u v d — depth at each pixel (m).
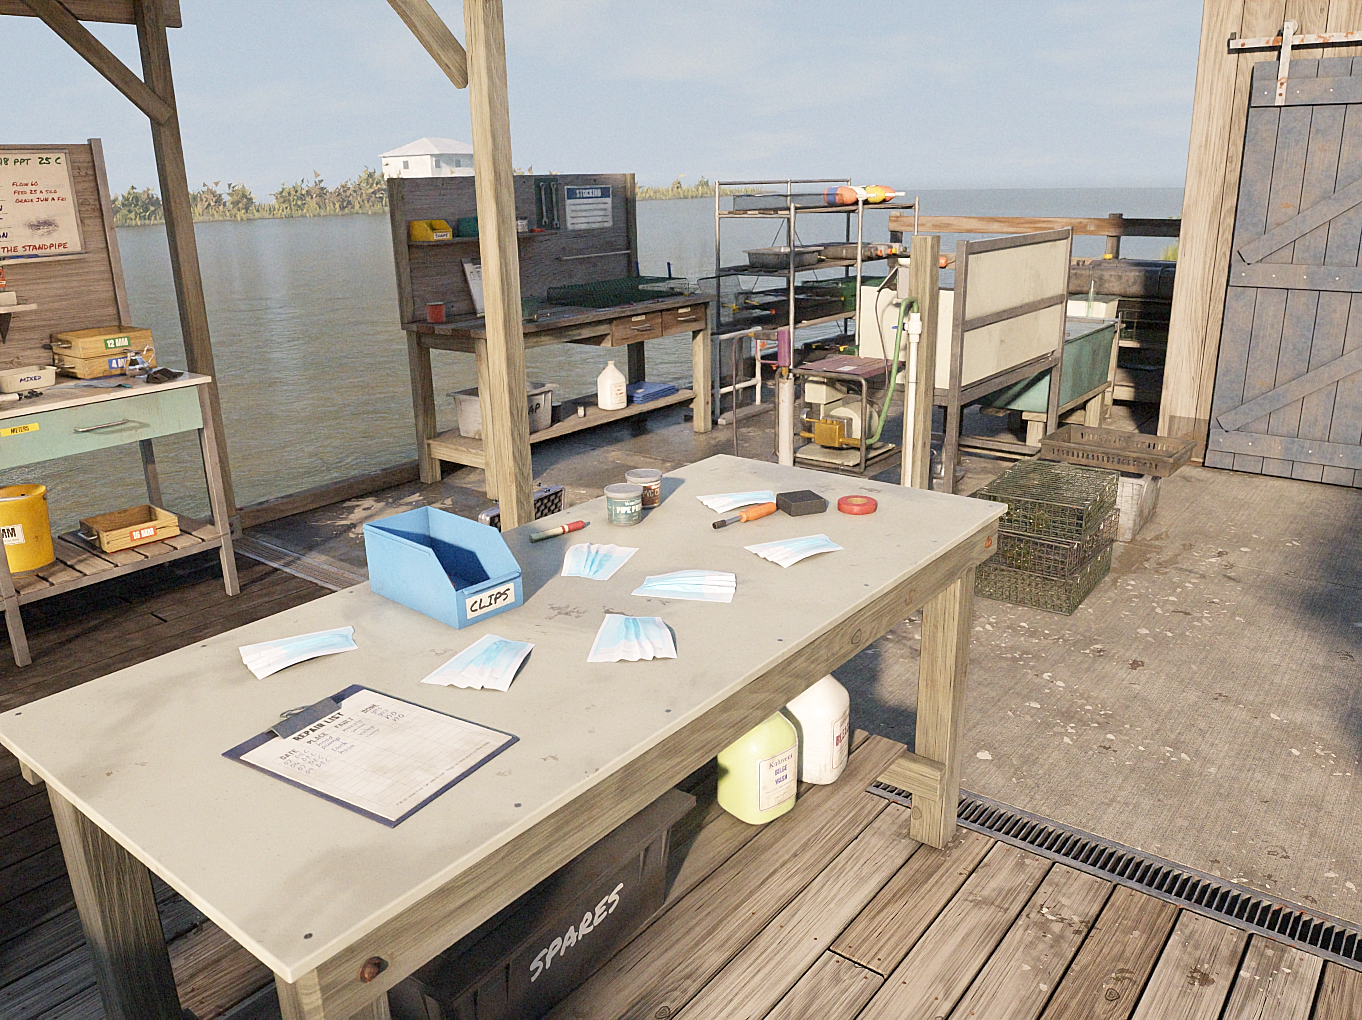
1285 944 2.153
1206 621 3.717
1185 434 5.668
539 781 1.278
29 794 2.803
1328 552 4.350
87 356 3.853
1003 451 5.611
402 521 1.914
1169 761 2.840
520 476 3.411
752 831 2.158
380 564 1.846
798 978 2.117
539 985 1.643
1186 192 5.360
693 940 1.846
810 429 4.732
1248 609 3.808
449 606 1.721
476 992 1.497
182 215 4.395
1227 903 2.279
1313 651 3.459
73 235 3.994
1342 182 4.871
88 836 1.468
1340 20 4.750
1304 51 4.873
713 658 1.596
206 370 4.602
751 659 1.589
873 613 1.865
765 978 2.106
